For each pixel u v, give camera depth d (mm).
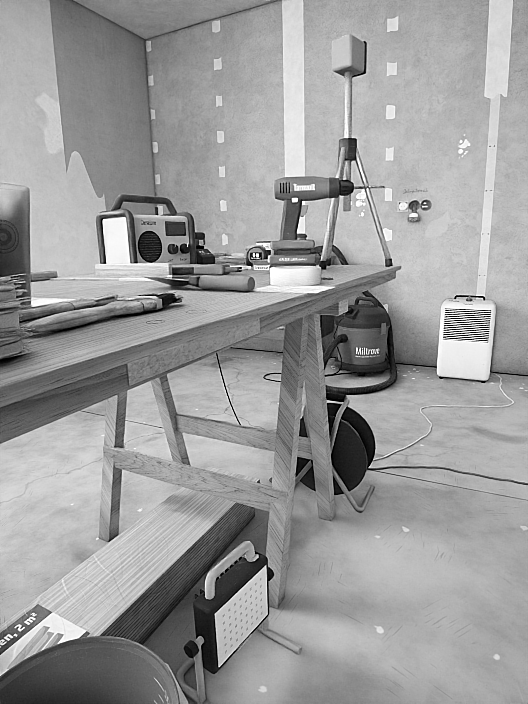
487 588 1066
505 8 2334
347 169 1244
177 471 1158
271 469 1680
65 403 308
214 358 3342
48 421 297
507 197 2545
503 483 1531
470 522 1325
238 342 521
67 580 952
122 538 1091
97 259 3161
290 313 652
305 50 2857
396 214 2844
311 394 1169
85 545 1266
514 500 1427
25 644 791
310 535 1291
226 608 785
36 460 1788
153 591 943
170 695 572
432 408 2241
